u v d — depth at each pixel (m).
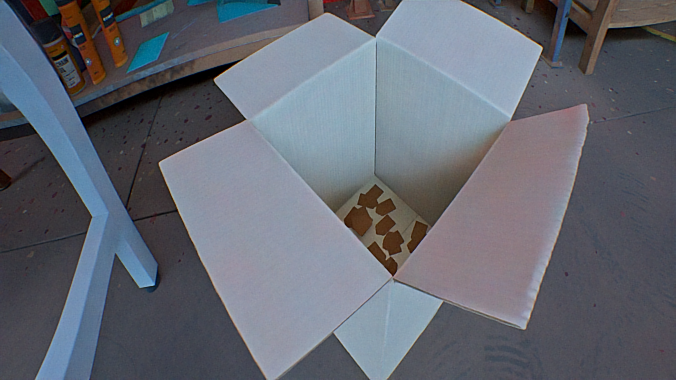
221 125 0.984
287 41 0.603
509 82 0.458
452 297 0.250
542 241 0.229
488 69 0.480
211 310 0.630
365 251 0.326
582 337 0.522
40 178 0.930
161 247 0.726
